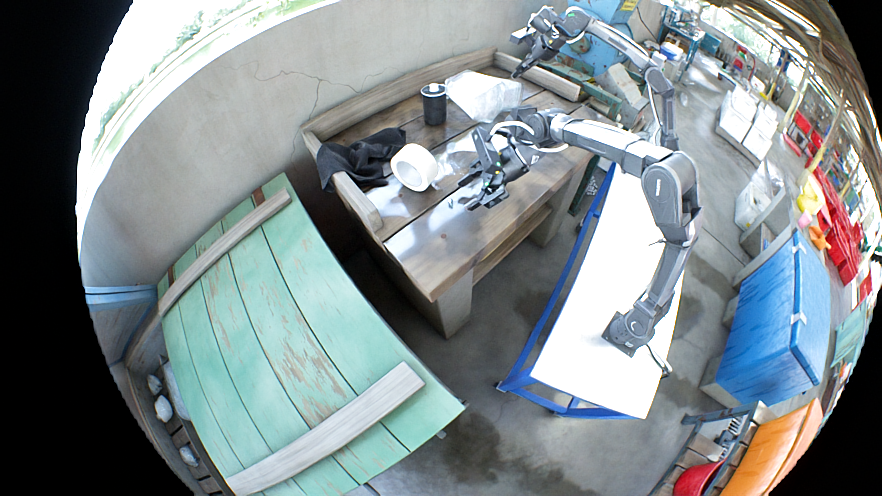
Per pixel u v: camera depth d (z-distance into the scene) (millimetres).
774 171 2389
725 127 2500
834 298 1037
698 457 580
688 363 1079
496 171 557
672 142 768
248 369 397
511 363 1140
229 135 597
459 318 1089
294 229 642
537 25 653
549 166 810
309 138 745
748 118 2190
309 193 996
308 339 477
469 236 650
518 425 954
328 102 841
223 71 468
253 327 468
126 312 211
